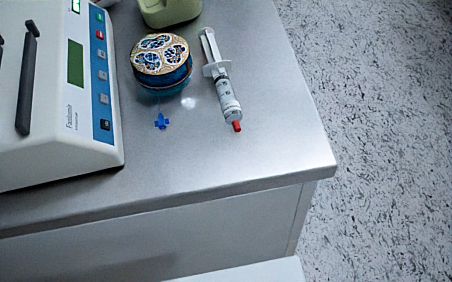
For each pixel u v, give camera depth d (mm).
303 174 424
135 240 497
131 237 486
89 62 458
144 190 418
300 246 1283
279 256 681
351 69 1713
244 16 571
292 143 441
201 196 424
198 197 424
